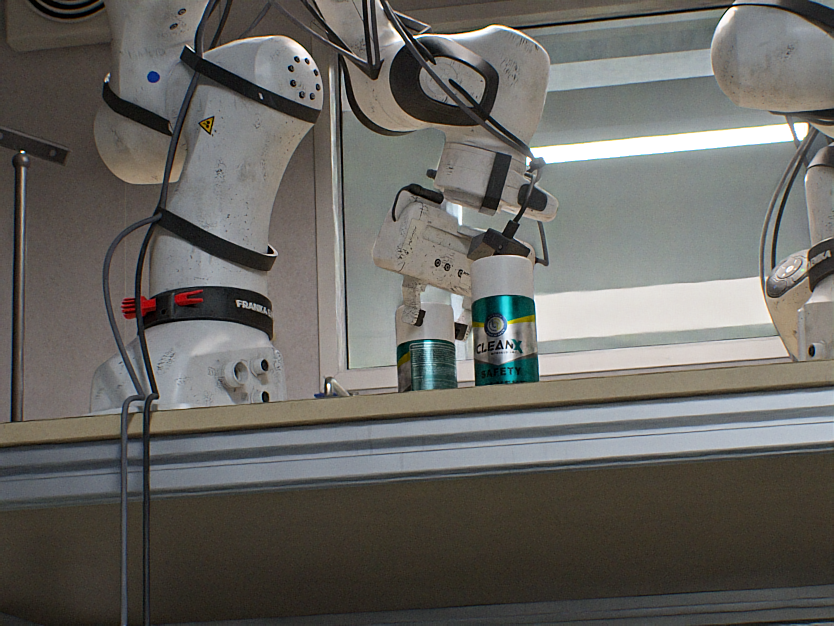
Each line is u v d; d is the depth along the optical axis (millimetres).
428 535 2284
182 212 1888
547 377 3797
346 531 2237
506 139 2078
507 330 1938
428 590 2719
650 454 1651
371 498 2050
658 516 2218
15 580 2496
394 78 2055
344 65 2175
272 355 1873
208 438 1719
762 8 1850
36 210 4068
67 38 4100
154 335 1826
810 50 1826
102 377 1800
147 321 1864
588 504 2129
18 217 3012
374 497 2045
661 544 2409
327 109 4012
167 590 2628
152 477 1719
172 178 1990
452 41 2073
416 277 2071
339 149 4010
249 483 1703
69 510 2052
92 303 3994
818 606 2803
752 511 2209
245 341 1853
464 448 1679
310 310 3912
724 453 1653
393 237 2049
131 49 1932
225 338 1833
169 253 1885
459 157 2093
